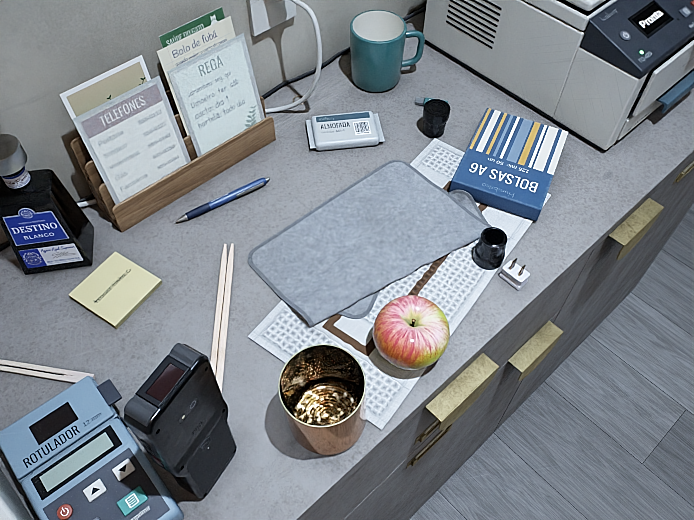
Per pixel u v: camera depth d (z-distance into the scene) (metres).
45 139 0.741
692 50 0.834
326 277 0.743
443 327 0.653
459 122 0.920
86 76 0.728
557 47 0.839
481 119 0.888
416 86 0.967
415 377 0.679
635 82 0.782
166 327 0.717
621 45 0.776
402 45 0.907
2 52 0.645
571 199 0.833
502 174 0.822
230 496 0.608
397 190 0.835
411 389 0.674
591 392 1.510
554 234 0.799
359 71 0.933
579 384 1.522
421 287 0.747
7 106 0.684
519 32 0.872
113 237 0.793
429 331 0.646
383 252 0.764
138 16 0.727
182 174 0.808
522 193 0.802
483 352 0.740
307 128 0.898
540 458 1.416
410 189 0.836
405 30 0.897
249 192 0.838
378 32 0.953
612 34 0.780
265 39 0.886
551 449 1.428
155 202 0.805
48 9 0.650
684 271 1.718
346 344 0.702
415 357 0.637
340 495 0.677
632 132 0.909
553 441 1.439
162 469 0.623
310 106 0.939
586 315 1.227
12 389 0.672
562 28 0.817
